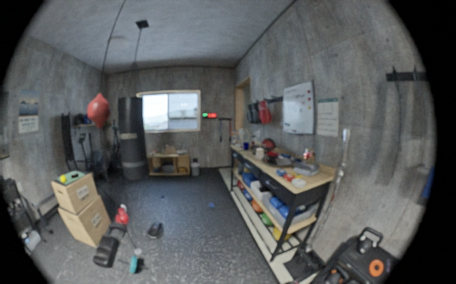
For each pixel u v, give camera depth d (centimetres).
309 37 75.3
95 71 194.7
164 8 96.1
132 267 55.0
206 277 67.1
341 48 49.0
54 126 100.4
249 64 213.9
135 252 80.0
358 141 50.9
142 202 170.1
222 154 331.6
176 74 284.0
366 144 44.5
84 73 159.1
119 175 255.1
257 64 184.5
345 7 25.3
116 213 130.5
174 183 245.8
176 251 93.7
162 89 283.8
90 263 42.0
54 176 92.7
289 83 119.4
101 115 60.0
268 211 98.6
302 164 83.6
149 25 122.4
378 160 34.5
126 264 62.5
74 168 148.2
